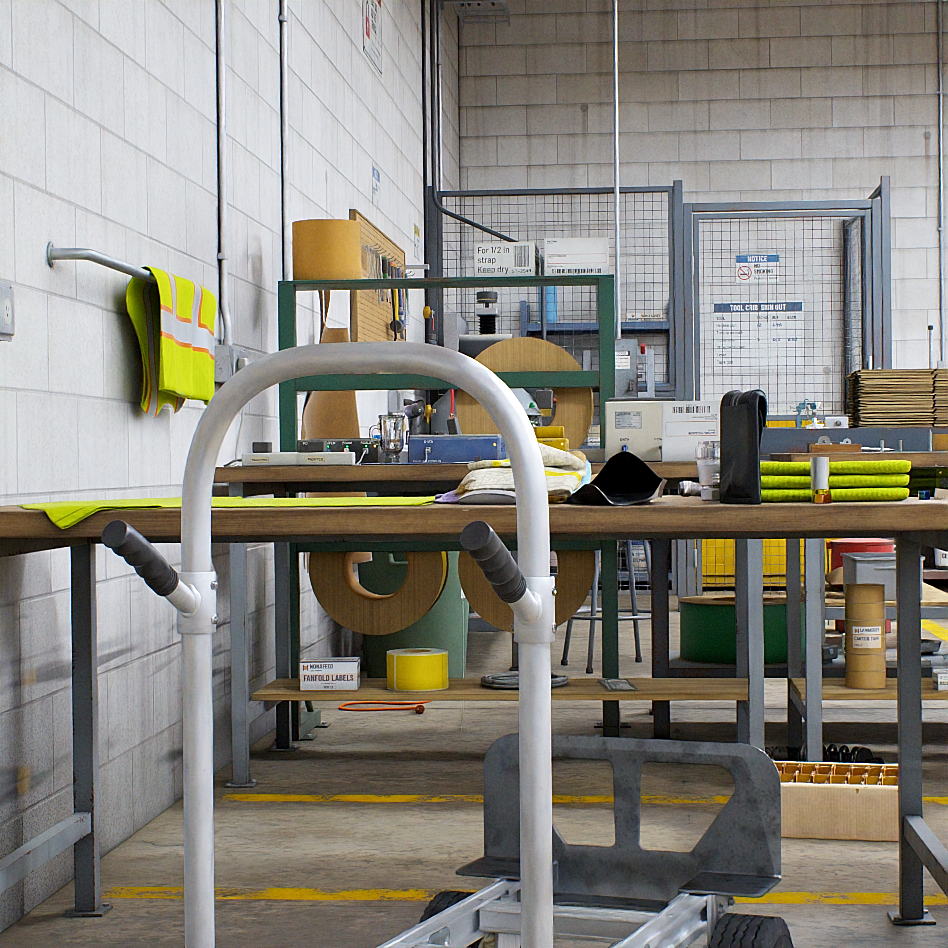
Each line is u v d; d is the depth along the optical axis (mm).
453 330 10269
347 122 8033
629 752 2813
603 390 5919
